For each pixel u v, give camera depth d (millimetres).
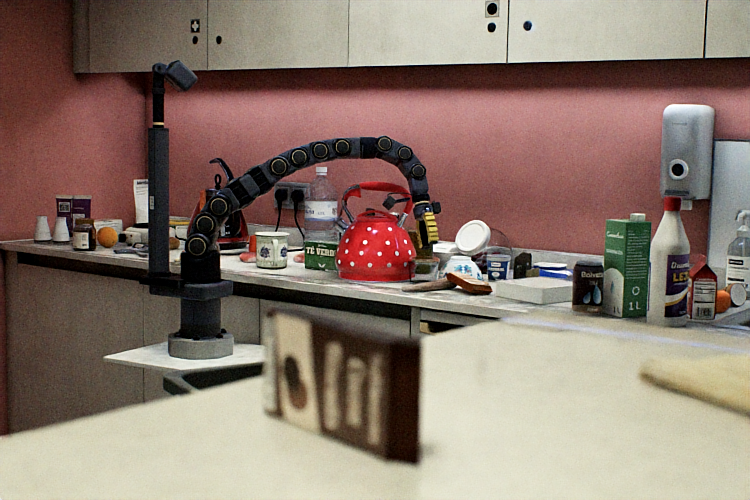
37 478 471
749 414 605
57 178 3665
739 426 580
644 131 2804
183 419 571
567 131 2936
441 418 584
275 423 567
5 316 3547
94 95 3760
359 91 3350
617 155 2854
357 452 519
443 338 810
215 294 2639
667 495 466
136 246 3417
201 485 466
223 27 3228
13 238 3546
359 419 515
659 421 586
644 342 810
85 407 3335
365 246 2739
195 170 3815
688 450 533
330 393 532
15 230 3550
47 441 526
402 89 3252
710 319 2301
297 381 555
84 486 462
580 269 2295
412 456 499
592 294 2292
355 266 2743
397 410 498
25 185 3566
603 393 648
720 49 2342
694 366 674
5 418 3581
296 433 549
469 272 2776
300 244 3524
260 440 535
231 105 3684
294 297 2846
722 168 2673
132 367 3186
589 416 594
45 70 3590
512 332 840
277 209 3596
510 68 3025
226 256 3252
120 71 3521
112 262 3170
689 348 791
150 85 3919
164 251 2666
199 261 2626
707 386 634
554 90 2949
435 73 3176
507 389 653
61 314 3369
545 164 2984
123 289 3181
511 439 546
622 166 2848
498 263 2793
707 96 2697
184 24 3326
